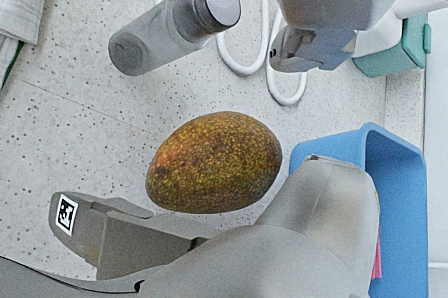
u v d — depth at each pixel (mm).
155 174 242
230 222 318
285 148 379
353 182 138
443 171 472
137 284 75
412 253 393
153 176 243
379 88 543
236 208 248
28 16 214
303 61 175
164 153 242
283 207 124
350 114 477
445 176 469
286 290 66
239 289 62
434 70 525
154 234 131
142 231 132
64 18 237
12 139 210
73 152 233
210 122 242
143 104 270
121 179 253
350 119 476
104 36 254
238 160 231
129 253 134
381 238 418
